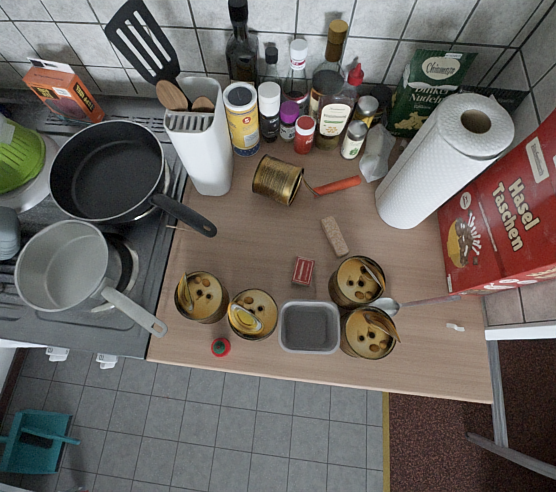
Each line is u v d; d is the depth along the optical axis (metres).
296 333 0.543
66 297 0.552
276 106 0.581
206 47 0.602
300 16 0.524
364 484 1.188
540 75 0.476
